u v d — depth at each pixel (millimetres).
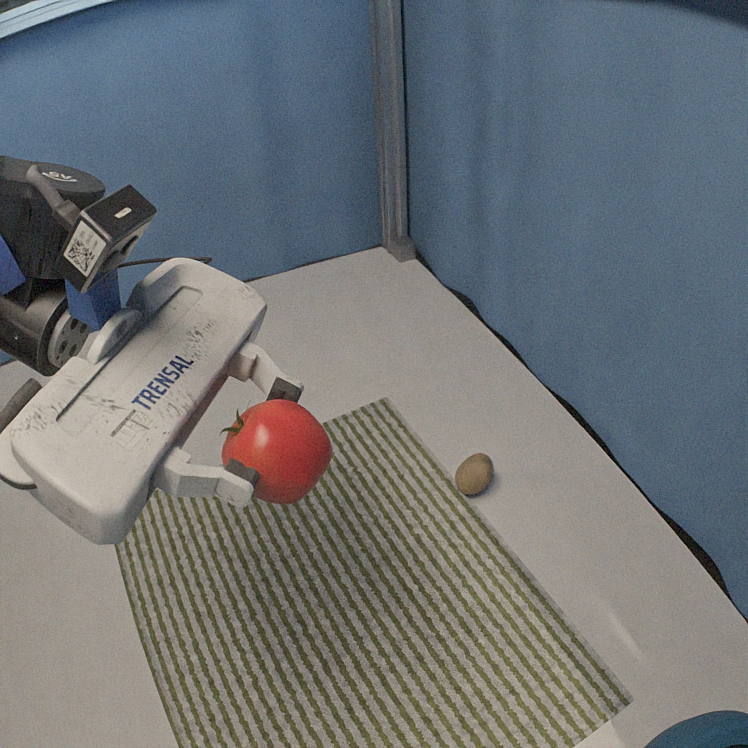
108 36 638
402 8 766
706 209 415
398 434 717
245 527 618
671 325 508
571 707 437
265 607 541
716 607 493
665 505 593
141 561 582
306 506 639
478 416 739
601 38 445
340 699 463
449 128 785
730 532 504
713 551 536
